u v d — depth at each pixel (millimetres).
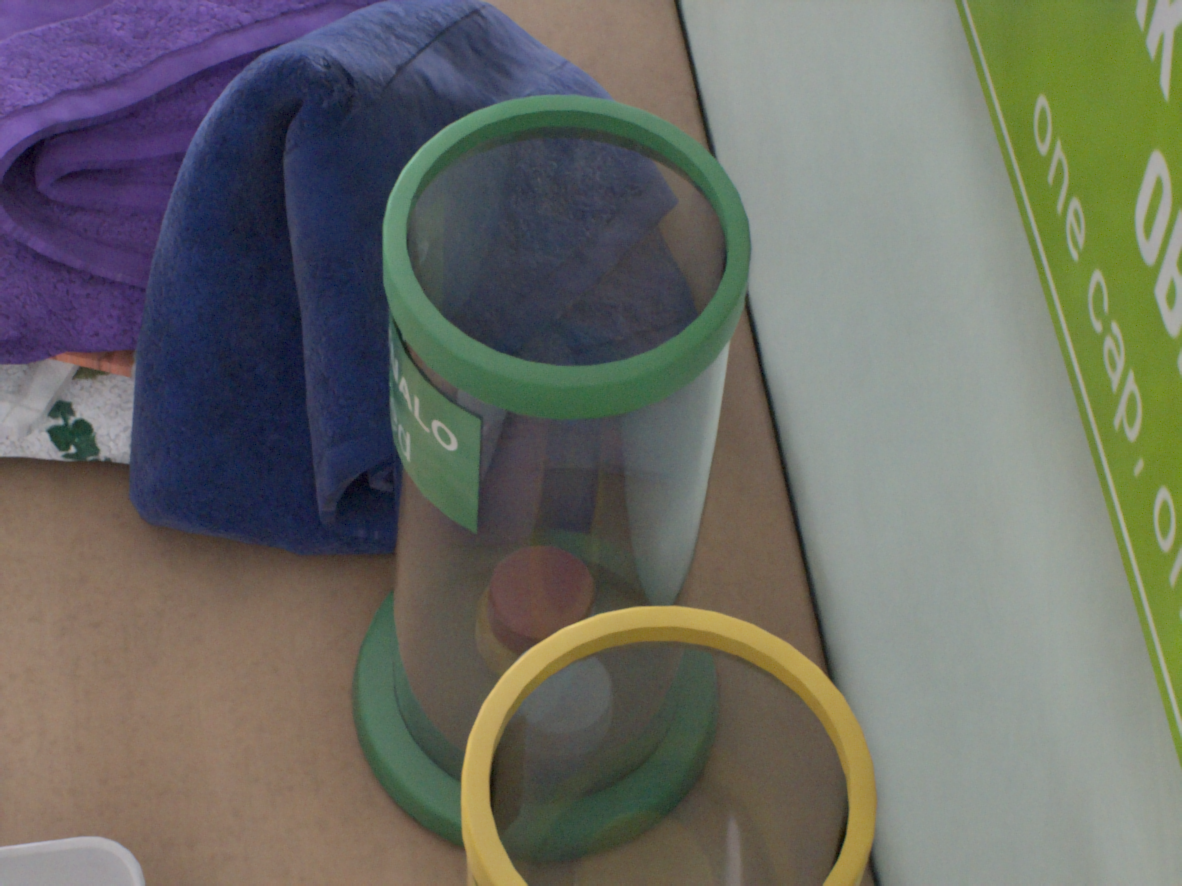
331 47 847
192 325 842
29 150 876
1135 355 531
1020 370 628
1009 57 592
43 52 874
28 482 877
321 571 863
